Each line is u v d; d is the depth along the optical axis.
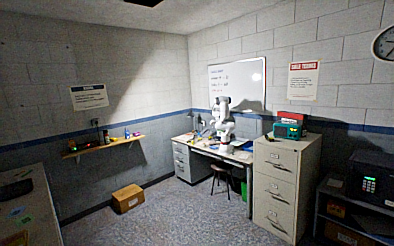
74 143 2.215
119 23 2.369
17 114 1.963
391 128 1.622
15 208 1.283
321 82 1.924
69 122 2.273
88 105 2.384
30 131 2.046
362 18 1.619
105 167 2.625
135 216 2.453
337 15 1.732
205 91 3.202
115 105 2.609
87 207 2.532
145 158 3.026
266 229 2.081
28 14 1.922
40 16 1.989
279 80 2.238
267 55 2.284
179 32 3.039
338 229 1.769
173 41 3.095
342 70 1.780
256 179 2.048
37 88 2.039
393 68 1.546
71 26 2.167
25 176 1.756
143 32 2.739
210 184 3.076
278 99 2.293
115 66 2.543
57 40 2.100
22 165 2.040
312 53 1.931
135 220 2.381
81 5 1.778
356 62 1.698
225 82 2.830
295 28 2.001
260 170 1.986
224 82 2.844
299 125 1.854
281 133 1.946
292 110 2.195
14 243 0.895
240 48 2.540
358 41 1.662
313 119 2.047
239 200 2.621
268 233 2.039
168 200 2.739
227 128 2.338
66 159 2.301
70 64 2.206
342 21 1.714
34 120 2.056
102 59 2.425
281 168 1.802
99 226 2.323
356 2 1.628
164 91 3.103
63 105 2.211
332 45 1.798
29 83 1.993
